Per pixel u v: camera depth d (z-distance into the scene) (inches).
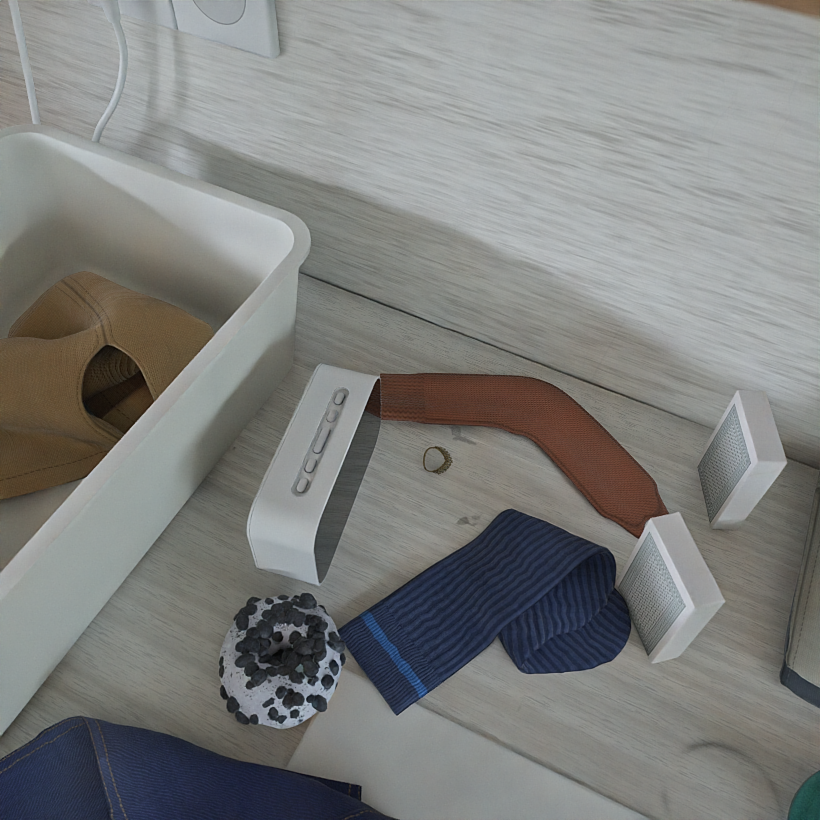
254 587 21.07
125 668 19.65
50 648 18.70
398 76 20.85
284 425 24.37
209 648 20.02
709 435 24.63
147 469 19.22
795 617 19.85
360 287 27.81
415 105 21.27
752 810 18.10
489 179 21.92
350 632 20.22
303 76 22.28
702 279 21.10
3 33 26.73
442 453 23.29
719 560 21.98
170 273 26.35
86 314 23.36
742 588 21.49
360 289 27.89
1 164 24.76
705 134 18.22
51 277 27.75
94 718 17.99
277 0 20.86
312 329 26.87
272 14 20.96
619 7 17.06
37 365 21.57
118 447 17.54
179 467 20.89
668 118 18.34
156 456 19.36
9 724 18.49
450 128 21.29
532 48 18.62
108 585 20.09
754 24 16.11
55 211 26.66
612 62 18.00
